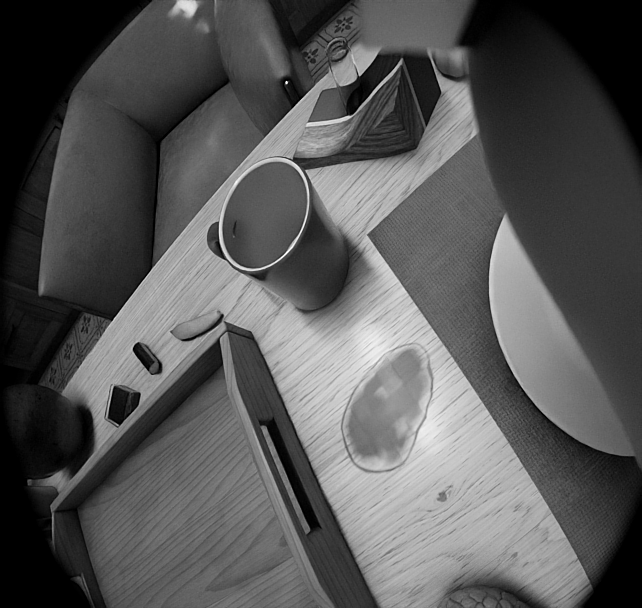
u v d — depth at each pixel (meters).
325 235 0.222
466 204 0.254
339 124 0.297
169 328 0.354
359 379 0.263
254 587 0.253
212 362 0.292
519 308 0.214
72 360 1.660
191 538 0.284
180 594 0.277
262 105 0.508
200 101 0.857
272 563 0.251
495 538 0.206
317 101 0.305
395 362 0.254
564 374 0.198
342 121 0.295
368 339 0.266
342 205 0.300
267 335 0.304
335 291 0.273
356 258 0.284
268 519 0.260
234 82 0.588
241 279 0.328
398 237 0.272
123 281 0.734
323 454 0.262
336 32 1.372
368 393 0.257
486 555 0.205
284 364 0.291
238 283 0.329
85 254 0.648
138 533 0.309
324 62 1.357
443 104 0.281
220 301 0.333
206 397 0.306
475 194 0.253
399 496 0.235
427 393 0.241
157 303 0.370
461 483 0.221
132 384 0.362
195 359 0.274
